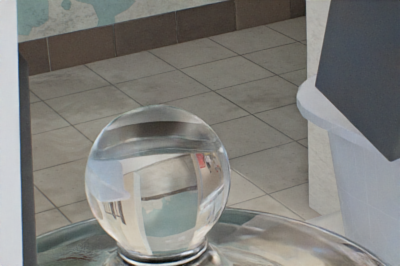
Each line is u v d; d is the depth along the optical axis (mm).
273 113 2791
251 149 2594
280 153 2568
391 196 323
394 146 123
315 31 2141
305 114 332
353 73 125
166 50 3258
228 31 3386
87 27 3142
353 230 346
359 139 312
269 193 2381
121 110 2841
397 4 114
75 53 3142
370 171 327
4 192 88
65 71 3121
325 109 328
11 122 83
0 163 85
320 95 338
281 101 2863
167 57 3202
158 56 3212
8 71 79
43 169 2529
